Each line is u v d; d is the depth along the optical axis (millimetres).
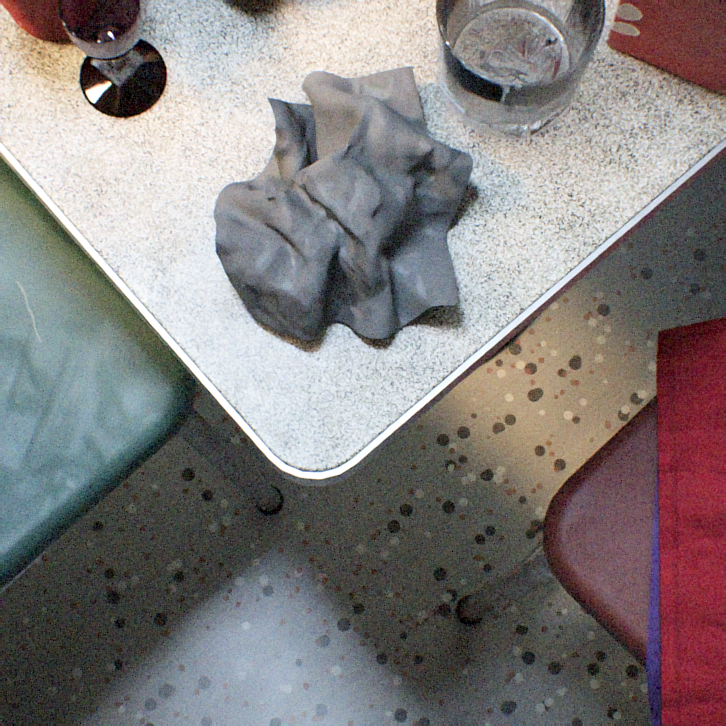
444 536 1709
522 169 1010
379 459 1726
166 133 1017
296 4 1034
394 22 1031
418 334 989
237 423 984
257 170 1011
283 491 1720
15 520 1229
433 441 1730
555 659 1682
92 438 1242
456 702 1673
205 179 1010
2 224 1278
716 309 1758
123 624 1692
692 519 1222
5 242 1275
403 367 984
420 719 1670
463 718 1670
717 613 1208
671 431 1236
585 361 1747
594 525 1225
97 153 1014
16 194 1283
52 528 1233
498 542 1707
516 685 1677
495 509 1715
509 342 1752
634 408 1736
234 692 1677
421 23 1031
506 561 1703
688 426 1237
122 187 1009
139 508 1717
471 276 996
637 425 1244
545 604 1694
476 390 1741
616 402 1738
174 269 998
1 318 1262
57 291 1266
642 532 1224
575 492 1232
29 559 1237
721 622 1206
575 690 1675
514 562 1703
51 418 1245
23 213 1279
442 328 989
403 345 987
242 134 1016
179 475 1724
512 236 1001
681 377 1249
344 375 984
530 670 1680
